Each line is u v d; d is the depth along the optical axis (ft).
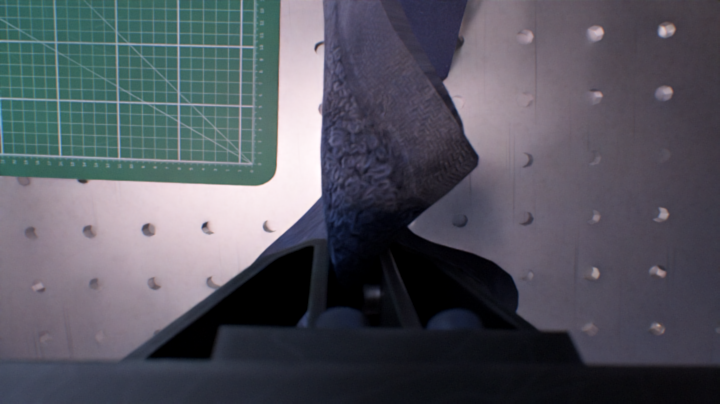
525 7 1.256
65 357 1.469
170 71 1.326
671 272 1.323
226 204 1.375
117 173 1.374
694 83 1.255
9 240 1.430
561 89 1.277
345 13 0.269
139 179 1.372
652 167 1.289
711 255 1.311
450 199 1.334
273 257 0.269
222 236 1.388
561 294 1.350
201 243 1.395
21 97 1.362
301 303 0.315
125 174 1.373
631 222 1.312
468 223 1.340
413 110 0.239
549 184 1.312
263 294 0.271
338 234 0.261
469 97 1.294
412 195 0.248
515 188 1.319
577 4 1.247
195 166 1.357
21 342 1.472
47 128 1.369
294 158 1.345
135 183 1.383
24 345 1.472
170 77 1.328
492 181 1.320
